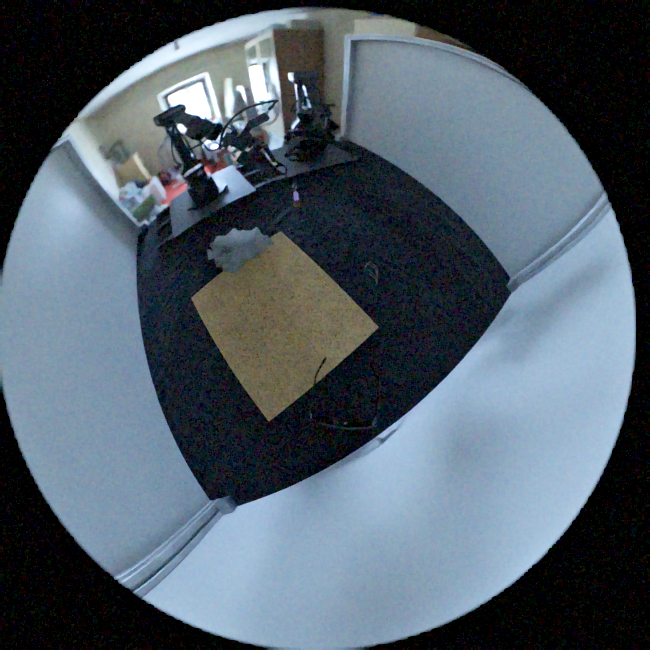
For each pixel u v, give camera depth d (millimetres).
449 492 121
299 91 356
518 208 324
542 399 106
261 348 454
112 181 1043
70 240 178
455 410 263
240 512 297
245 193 598
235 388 430
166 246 575
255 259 528
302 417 410
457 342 449
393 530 116
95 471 107
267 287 500
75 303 208
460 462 150
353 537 132
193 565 95
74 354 178
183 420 403
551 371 116
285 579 82
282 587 69
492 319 466
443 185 568
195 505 281
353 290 495
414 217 580
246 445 391
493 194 389
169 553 96
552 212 193
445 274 510
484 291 494
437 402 342
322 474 351
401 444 291
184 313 489
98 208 304
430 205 608
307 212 583
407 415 391
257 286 502
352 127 696
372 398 419
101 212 328
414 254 530
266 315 477
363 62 245
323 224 565
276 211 590
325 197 607
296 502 273
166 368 443
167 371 441
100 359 260
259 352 451
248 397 424
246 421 408
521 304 348
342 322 468
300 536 166
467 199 511
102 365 261
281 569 101
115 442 199
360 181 642
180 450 378
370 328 463
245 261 527
